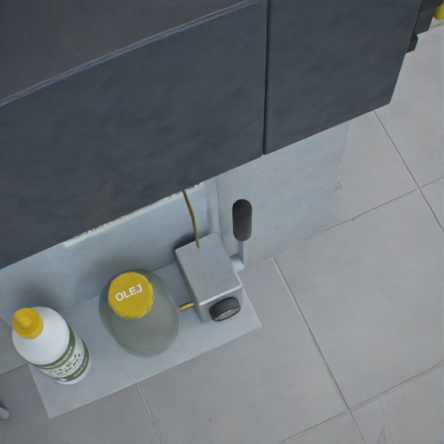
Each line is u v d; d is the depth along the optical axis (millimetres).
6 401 1301
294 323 1338
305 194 1061
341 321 1337
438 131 1464
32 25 564
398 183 1427
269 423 1277
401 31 708
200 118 697
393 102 1489
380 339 1323
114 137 660
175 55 590
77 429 1281
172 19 560
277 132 793
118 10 565
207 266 960
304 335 1330
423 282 1357
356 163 1444
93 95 589
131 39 555
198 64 615
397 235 1390
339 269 1371
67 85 562
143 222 897
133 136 673
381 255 1377
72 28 561
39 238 770
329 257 1379
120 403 1296
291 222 1142
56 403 996
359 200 1417
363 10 645
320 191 1077
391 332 1326
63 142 630
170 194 815
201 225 985
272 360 1316
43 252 849
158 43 566
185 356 1015
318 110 787
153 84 613
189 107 671
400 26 698
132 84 600
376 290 1354
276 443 1264
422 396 1283
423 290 1351
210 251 967
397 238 1388
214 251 966
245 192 962
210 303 953
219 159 791
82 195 729
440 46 1535
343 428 1270
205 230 1007
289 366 1311
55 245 847
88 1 569
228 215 1006
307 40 653
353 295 1353
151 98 631
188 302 1029
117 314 893
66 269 921
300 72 699
